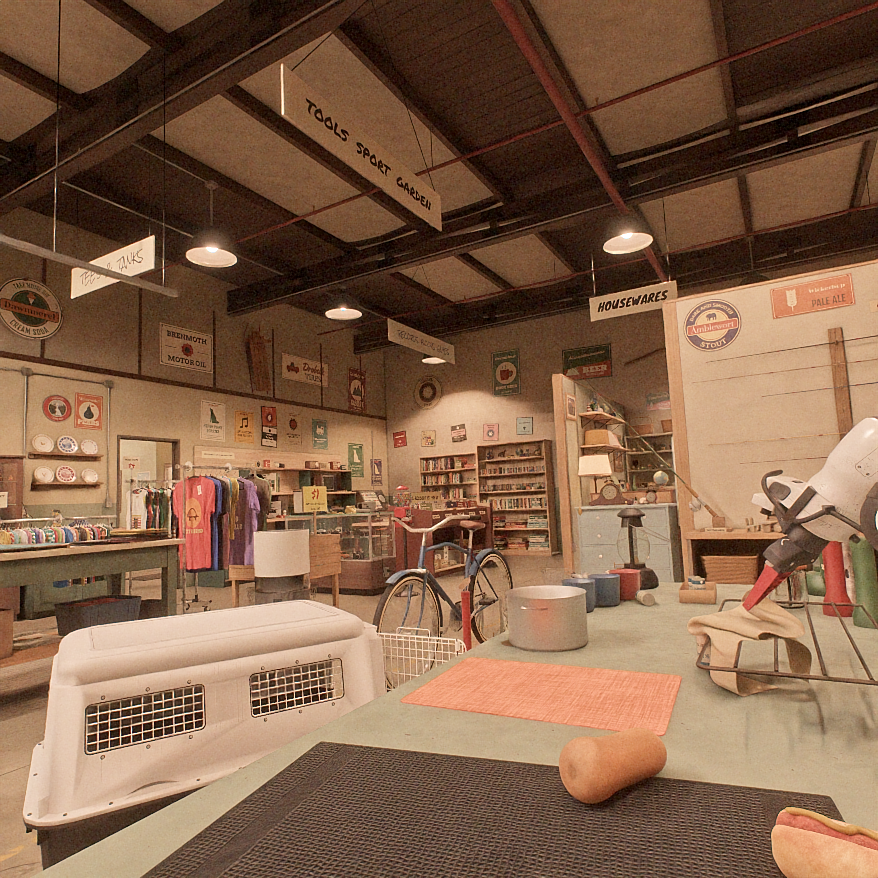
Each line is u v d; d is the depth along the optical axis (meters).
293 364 10.595
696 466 3.999
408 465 12.584
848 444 0.800
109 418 7.605
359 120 5.573
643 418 10.199
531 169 6.599
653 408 10.124
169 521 5.964
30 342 6.872
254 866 0.502
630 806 0.572
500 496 11.432
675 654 1.107
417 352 12.651
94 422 7.430
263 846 0.531
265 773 0.684
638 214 7.541
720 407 3.947
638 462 10.182
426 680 1.012
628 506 5.615
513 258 8.886
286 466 10.189
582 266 9.468
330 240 7.919
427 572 3.444
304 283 8.667
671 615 1.455
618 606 1.600
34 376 6.877
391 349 13.003
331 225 7.622
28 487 6.722
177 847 0.541
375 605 6.204
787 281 3.795
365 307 10.551
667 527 5.457
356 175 6.468
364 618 5.525
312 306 10.811
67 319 7.257
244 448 9.473
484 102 5.450
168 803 1.419
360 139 3.384
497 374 11.653
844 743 0.697
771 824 0.531
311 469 10.354
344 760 0.702
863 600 1.259
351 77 5.023
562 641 1.163
